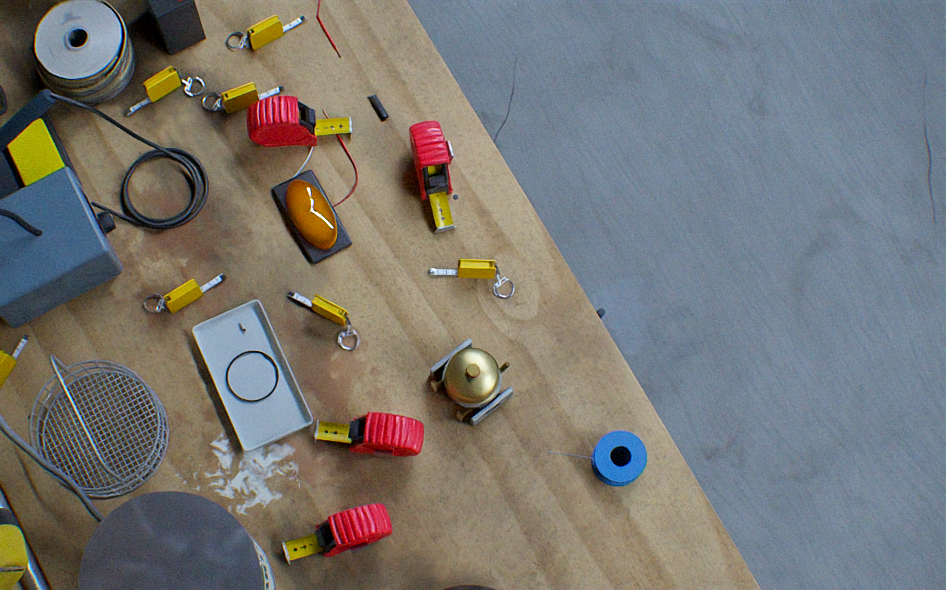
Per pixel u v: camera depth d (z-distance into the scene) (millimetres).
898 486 2426
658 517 1507
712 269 2532
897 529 2404
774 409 2461
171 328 1552
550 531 1500
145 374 1537
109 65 1564
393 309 1565
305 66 1646
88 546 1312
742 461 2433
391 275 1576
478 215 1599
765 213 2565
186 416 1525
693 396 2464
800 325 2506
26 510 1489
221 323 1552
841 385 2476
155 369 1539
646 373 2474
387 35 1660
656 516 1507
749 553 2387
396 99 1637
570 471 1519
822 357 2490
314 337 1554
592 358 1555
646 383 2469
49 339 1545
